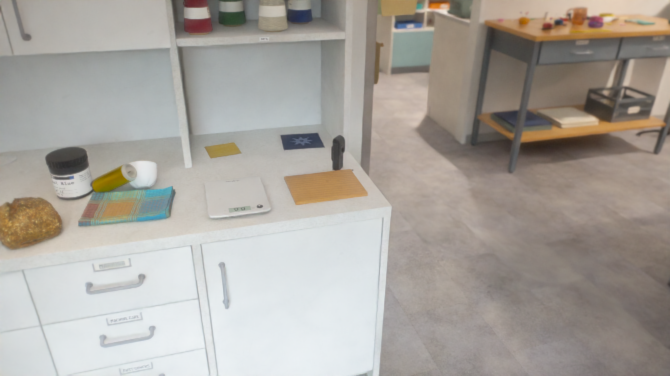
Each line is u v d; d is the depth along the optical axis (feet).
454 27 12.292
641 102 12.076
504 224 9.135
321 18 5.993
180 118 5.176
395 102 15.298
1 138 5.658
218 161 5.597
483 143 12.520
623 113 12.230
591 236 8.824
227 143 6.052
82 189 4.772
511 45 10.614
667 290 7.537
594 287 7.574
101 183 4.740
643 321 6.934
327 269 4.914
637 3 12.114
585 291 7.487
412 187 10.367
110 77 5.698
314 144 6.058
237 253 4.536
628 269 7.986
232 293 4.718
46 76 5.507
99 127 5.907
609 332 6.736
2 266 3.947
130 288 4.233
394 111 14.561
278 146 5.997
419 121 13.852
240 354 5.084
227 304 4.593
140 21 4.610
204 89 6.057
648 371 6.153
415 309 7.081
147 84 5.845
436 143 12.474
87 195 4.838
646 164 11.552
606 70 12.748
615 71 12.844
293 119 6.557
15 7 4.175
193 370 5.002
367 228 4.829
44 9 4.355
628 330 6.775
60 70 5.520
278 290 4.857
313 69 6.333
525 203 9.839
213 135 6.274
